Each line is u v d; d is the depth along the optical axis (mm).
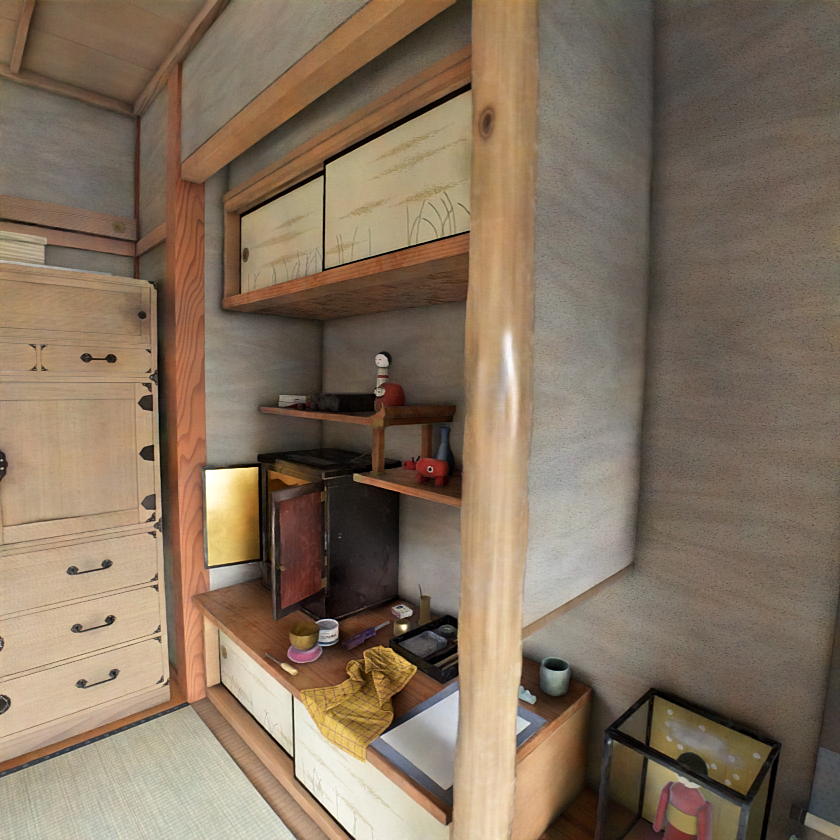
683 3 1077
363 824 1206
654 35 1129
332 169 1358
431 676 1362
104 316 1626
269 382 2017
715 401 1085
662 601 1184
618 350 1077
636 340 1142
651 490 1195
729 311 1056
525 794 1115
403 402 1621
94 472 1635
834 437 932
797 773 984
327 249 1389
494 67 735
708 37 1047
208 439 1858
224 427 1898
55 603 1570
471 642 816
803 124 937
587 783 1342
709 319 1086
